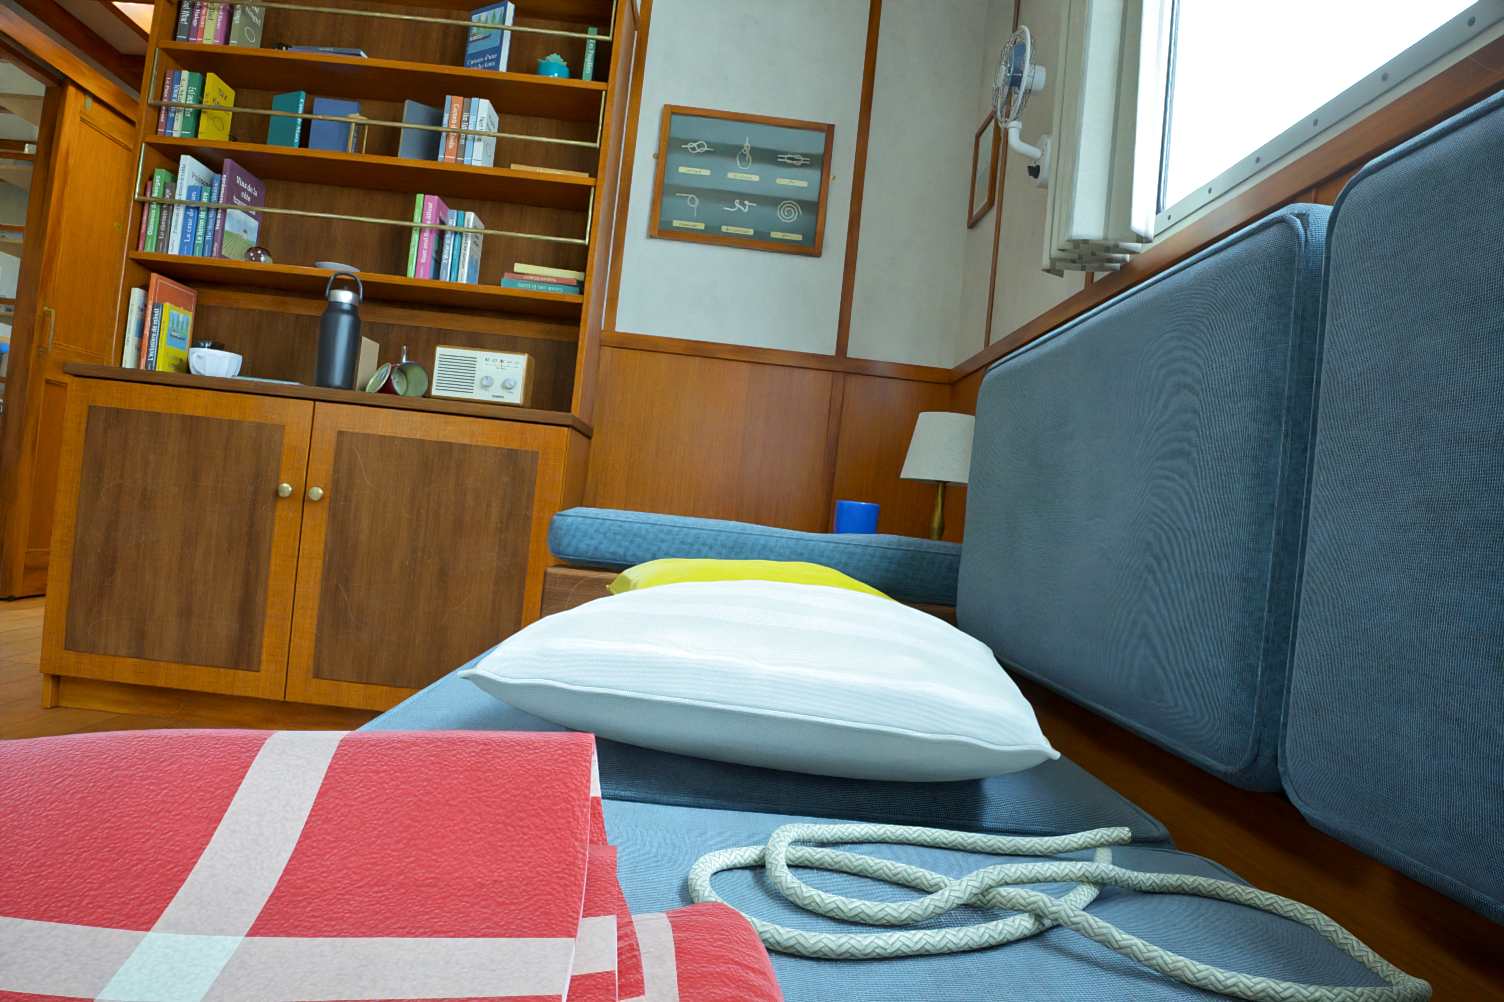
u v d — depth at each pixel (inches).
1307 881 28.13
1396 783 18.66
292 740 11.04
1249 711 25.68
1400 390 19.79
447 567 83.24
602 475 98.23
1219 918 17.92
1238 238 28.74
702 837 19.87
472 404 83.14
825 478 99.17
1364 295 21.66
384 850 9.76
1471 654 16.83
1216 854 33.34
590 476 97.97
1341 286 22.71
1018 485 45.42
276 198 96.29
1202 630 27.73
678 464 98.62
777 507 99.10
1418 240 19.85
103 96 141.99
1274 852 29.97
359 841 9.82
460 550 83.30
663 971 9.63
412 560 83.09
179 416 82.12
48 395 139.62
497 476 83.50
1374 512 20.26
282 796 10.22
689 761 26.29
